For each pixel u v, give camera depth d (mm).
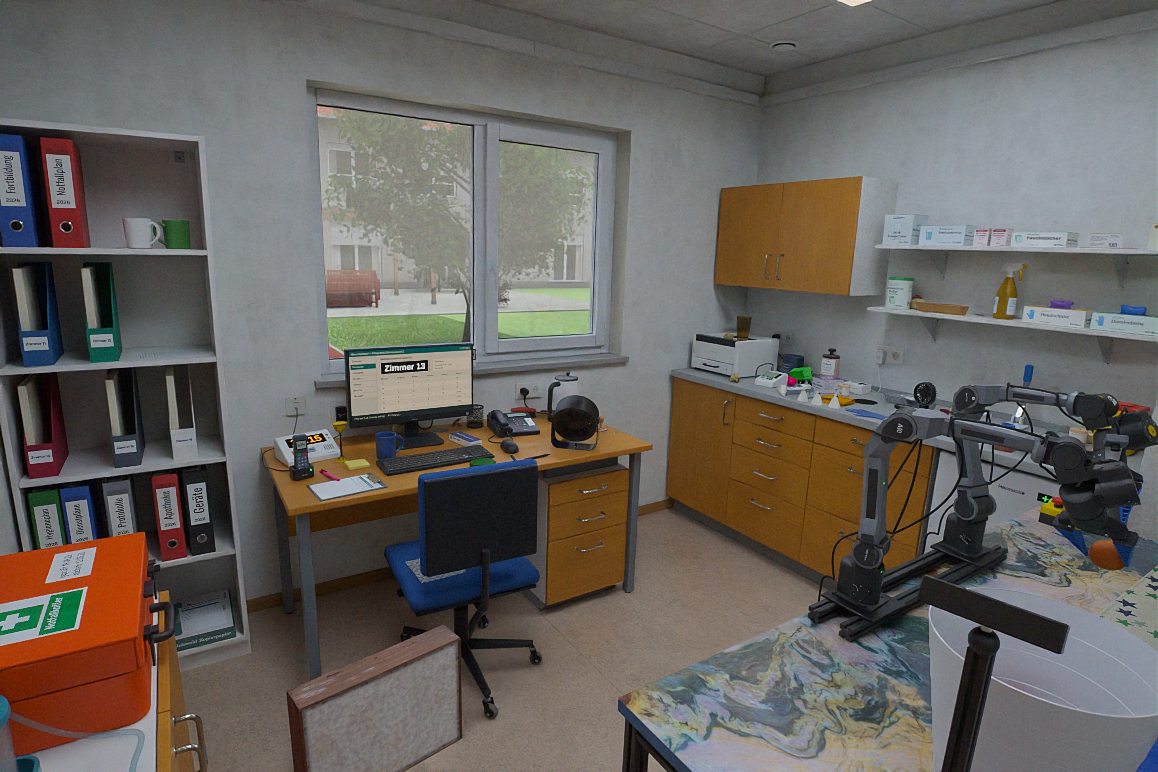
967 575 1527
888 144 3089
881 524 1302
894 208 3085
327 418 2700
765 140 3721
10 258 2012
